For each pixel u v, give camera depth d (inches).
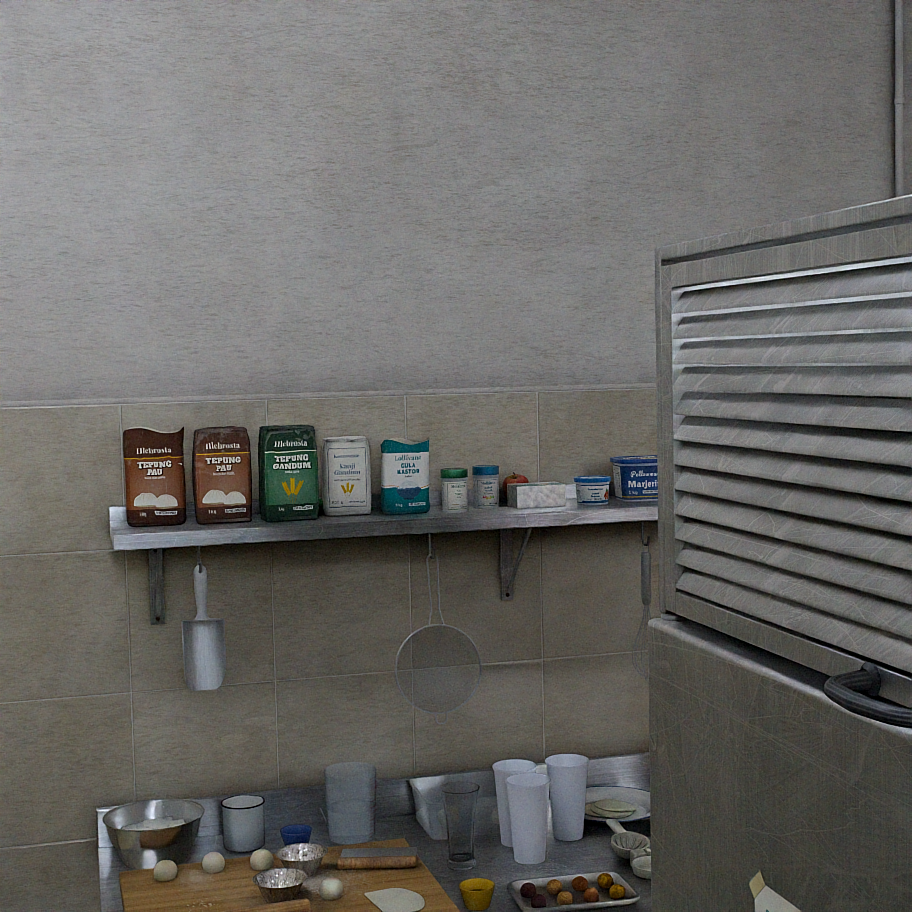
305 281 117.78
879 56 130.38
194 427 115.89
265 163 116.35
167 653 116.39
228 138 115.45
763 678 38.29
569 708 125.92
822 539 36.11
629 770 126.37
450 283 121.03
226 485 110.38
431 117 119.75
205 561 116.76
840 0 129.02
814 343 36.45
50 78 111.58
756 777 38.93
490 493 117.18
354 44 117.69
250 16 115.34
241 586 117.66
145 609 115.72
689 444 44.35
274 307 117.24
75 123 112.27
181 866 106.81
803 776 36.36
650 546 127.04
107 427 114.08
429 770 122.86
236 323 116.50
